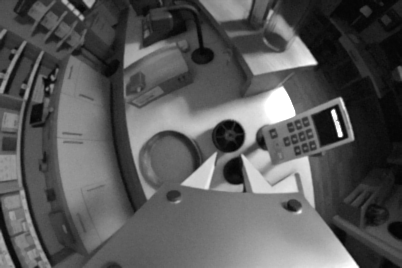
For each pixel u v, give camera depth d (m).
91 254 0.536
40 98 0.557
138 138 0.389
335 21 0.548
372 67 0.429
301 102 1.209
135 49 0.461
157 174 0.359
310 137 0.145
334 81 1.169
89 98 0.985
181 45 0.400
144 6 0.444
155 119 0.391
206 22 0.439
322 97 1.173
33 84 0.467
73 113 0.764
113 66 1.592
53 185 0.457
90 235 0.500
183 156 0.359
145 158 0.357
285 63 0.203
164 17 0.185
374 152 0.863
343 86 1.066
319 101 1.174
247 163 0.127
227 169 0.337
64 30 0.571
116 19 1.742
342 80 1.146
